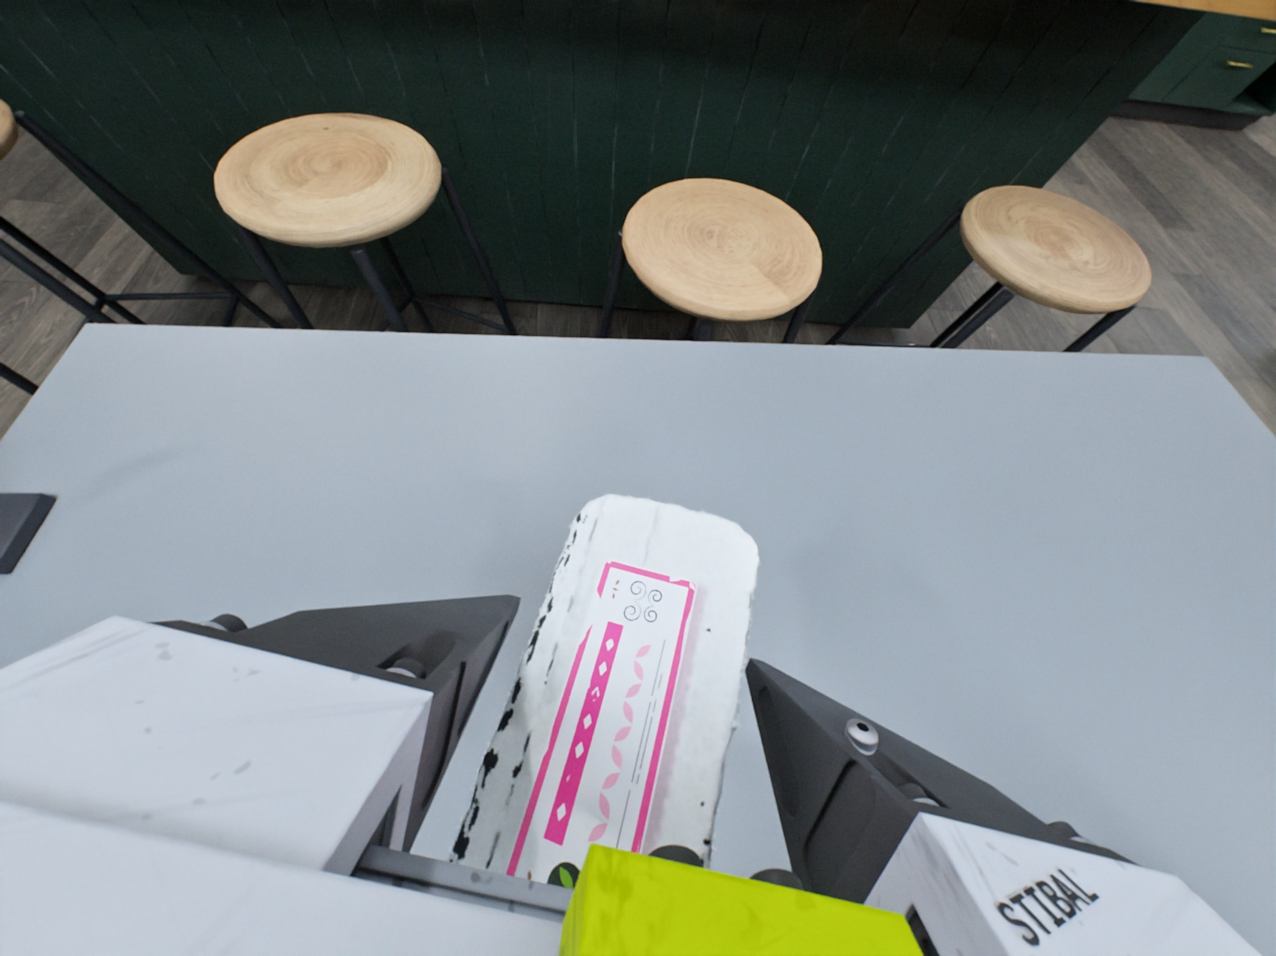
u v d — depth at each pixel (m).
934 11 0.795
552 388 0.404
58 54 0.865
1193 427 0.455
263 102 0.936
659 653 0.105
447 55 0.860
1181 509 0.405
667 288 0.588
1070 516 0.390
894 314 1.480
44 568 0.296
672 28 0.820
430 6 0.796
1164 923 0.053
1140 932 0.051
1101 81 0.887
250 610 0.296
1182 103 2.505
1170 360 0.500
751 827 0.266
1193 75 2.386
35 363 1.193
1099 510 0.396
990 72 0.875
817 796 0.080
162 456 0.340
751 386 0.426
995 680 0.319
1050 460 0.417
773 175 1.064
